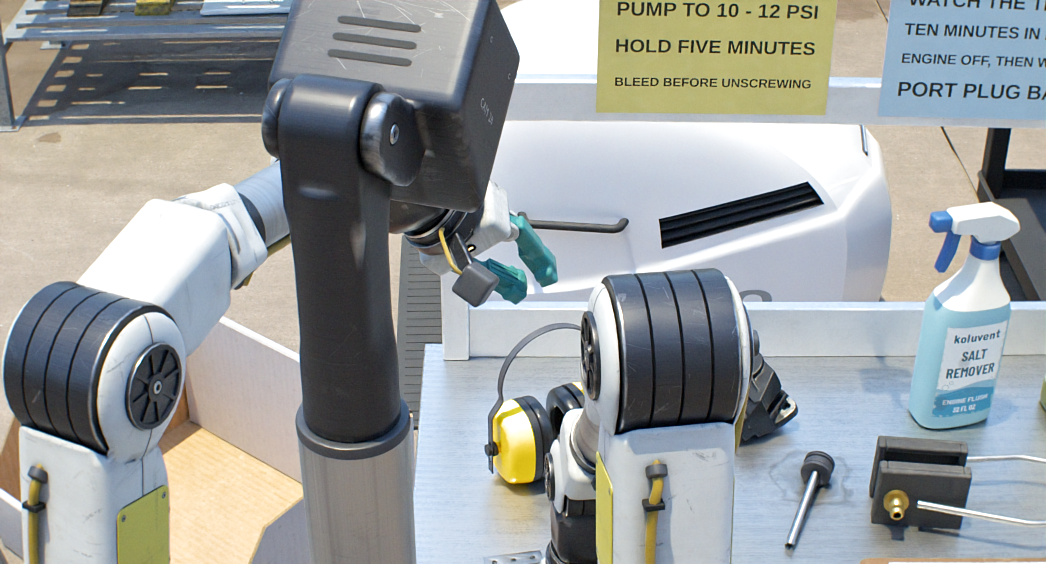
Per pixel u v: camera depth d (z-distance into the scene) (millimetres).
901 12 1686
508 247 3050
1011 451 1772
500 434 1687
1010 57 1715
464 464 1750
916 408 1808
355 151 618
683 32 1698
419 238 1178
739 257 3025
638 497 901
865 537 1648
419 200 705
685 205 2971
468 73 651
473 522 1666
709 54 1712
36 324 862
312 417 694
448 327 1893
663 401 874
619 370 878
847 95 1741
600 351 881
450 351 1912
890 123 1760
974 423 1818
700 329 870
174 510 2874
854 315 1902
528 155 2935
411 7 664
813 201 3019
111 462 867
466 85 651
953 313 1722
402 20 662
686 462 898
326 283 650
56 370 848
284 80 634
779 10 1685
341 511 710
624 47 1706
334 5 671
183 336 917
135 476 890
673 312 873
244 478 2960
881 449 1667
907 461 1687
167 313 895
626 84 1730
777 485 1722
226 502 2898
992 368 1772
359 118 616
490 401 1850
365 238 644
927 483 1629
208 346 2946
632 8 1682
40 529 894
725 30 1697
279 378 2842
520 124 2915
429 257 1205
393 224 1165
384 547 726
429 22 660
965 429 1808
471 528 1658
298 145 622
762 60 1716
